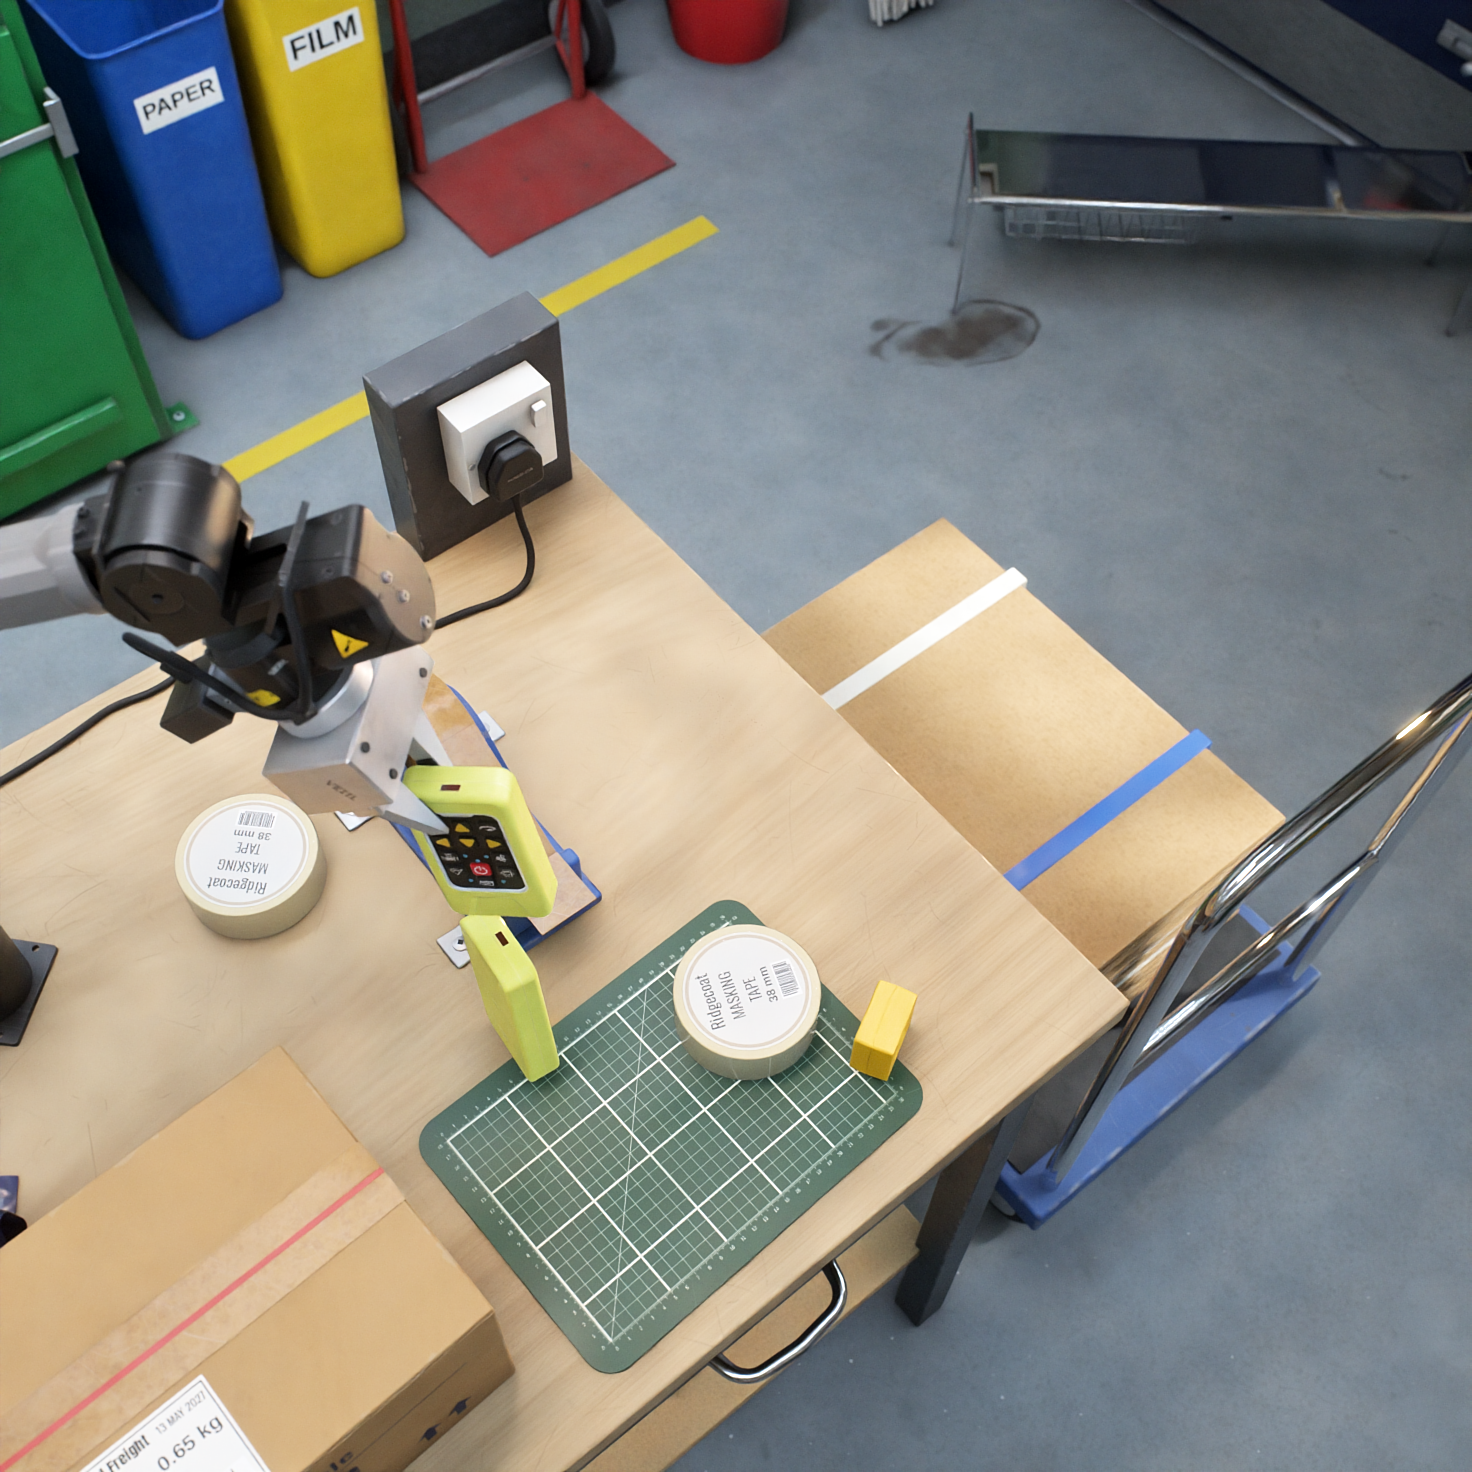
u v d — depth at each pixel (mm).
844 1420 1905
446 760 1013
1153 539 2627
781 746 1372
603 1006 1240
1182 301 2925
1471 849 2330
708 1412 1699
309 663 864
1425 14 2928
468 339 1354
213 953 1261
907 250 2984
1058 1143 1797
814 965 1265
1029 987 1259
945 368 2824
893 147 3139
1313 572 2597
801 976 1214
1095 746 1921
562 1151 1179
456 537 1473
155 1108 1194
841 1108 1201
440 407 1342
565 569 1469
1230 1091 2129
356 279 2916
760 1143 1185
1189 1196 2054
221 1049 1220
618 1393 1095
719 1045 1184
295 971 1255
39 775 1344
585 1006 1240
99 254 2391
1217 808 1879
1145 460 2718
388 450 1377
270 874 1255
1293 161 2765
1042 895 1814
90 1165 1171
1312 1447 1898
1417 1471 1886
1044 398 2790
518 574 1465
